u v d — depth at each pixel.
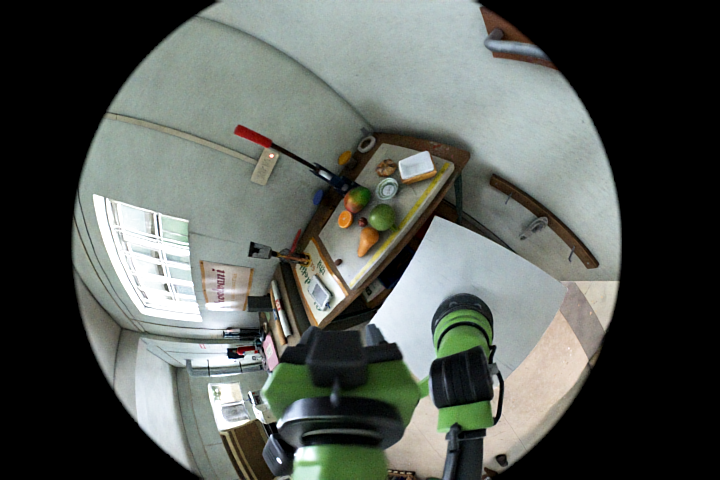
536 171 0.139
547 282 0.127
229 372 1.711
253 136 0.250
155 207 0.311
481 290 0.271
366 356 0.082
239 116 0.359
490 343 0.134
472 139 0.276
